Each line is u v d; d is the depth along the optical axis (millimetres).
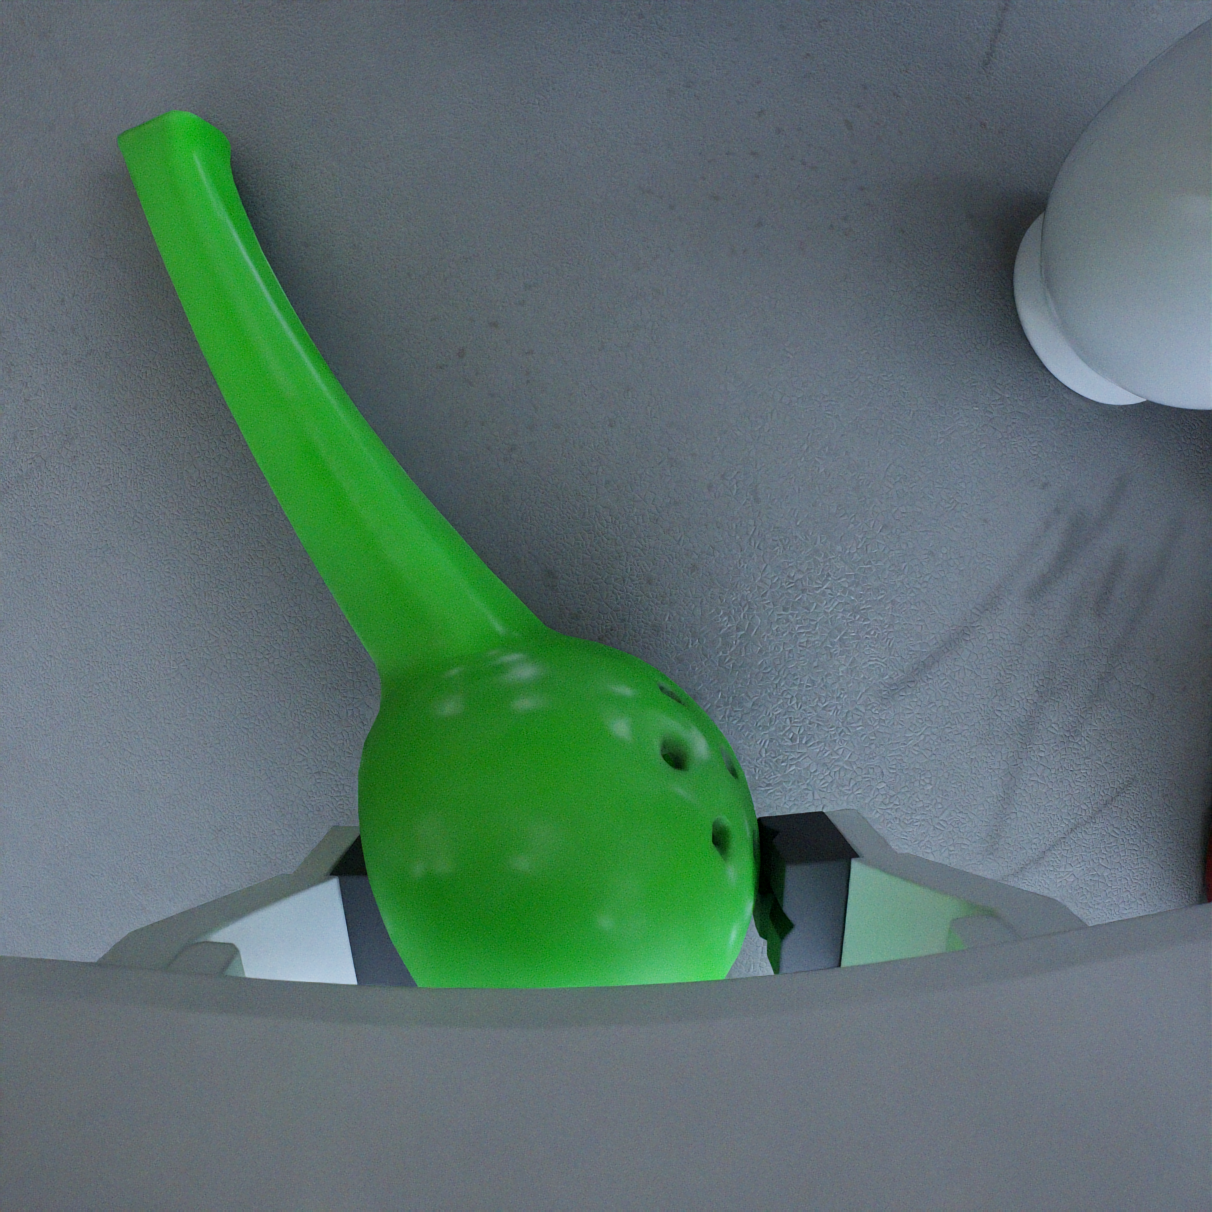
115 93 117
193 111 116
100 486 123
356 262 118
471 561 93
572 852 64
